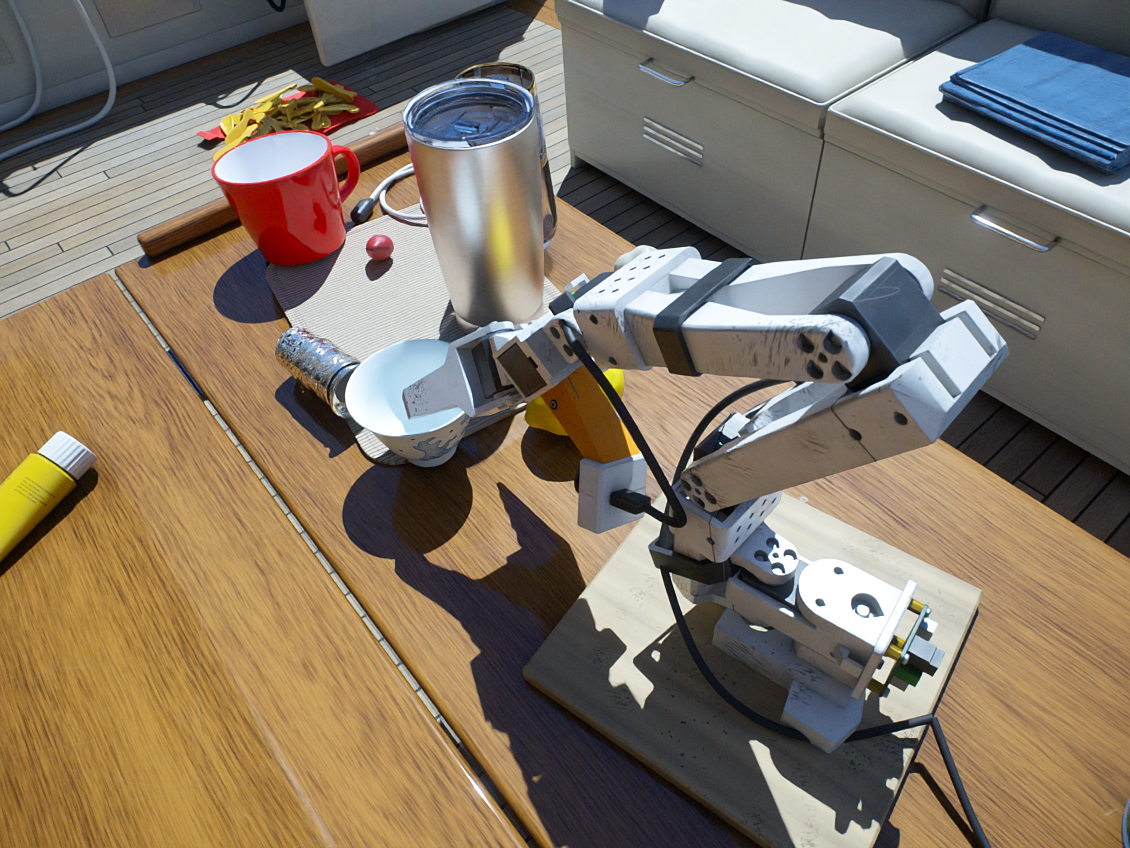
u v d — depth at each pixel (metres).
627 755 0.417
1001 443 1.443
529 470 0.546
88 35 2.496
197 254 0.736
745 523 0.376
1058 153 1.225
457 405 0.447
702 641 0.444
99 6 2.470
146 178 2.222
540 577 0.490
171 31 2.638
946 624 0.443
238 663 0.464
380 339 0.638
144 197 2.157
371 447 0.562
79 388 0.627
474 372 0.452
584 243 0.715
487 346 0.427
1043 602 0.461
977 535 0.493
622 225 1.952
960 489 0.516
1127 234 1.118
